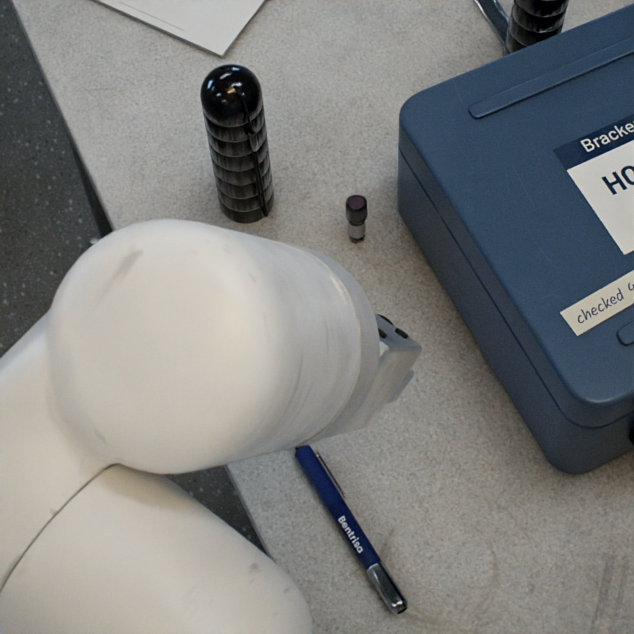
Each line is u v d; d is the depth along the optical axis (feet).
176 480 5.759
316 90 3.613
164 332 1.254
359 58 3.668
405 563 2.912
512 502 2.983
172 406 1.244
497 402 3.117
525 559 2.909
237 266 1.269
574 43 3.167
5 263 6.360
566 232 2.890
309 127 3.548
